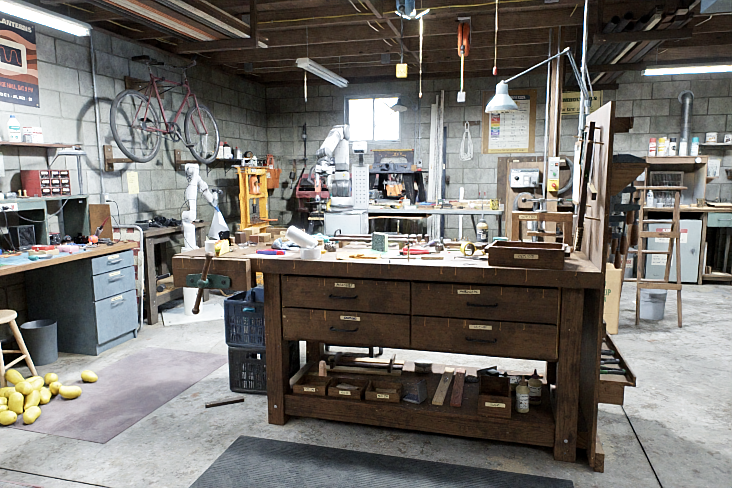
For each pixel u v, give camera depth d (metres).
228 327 2.994
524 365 3.432
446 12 4.066
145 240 4.274
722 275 5.683
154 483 2.161
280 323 2.566
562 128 6.515
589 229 2.418
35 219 3.664
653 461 2.300
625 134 6.347
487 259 2.361
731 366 3.392
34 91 3.806
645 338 3.960
